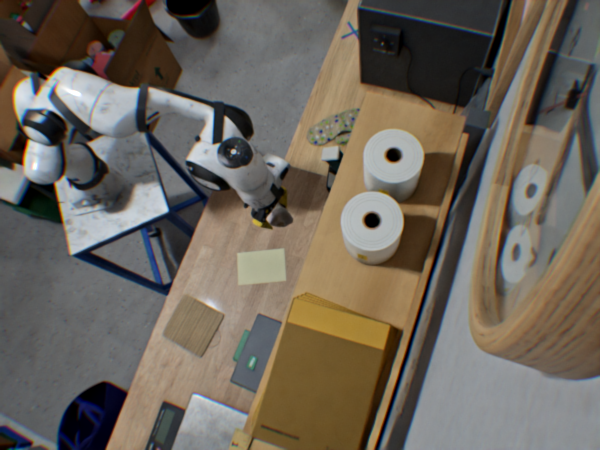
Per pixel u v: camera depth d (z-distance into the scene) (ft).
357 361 2.635
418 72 5.413
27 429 7.434
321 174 5.752
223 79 9.366
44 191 7.279
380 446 4.294
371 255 2.664
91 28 8.776
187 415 4.503
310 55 9.251
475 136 2.952
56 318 8.361
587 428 0.613
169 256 8.406
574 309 0.531
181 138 9.093
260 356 4.205
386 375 2.690
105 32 9.047
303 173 5.250
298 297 2.811
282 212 3.953
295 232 5.061
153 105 3.257
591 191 0.471
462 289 2.334
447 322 2.508
